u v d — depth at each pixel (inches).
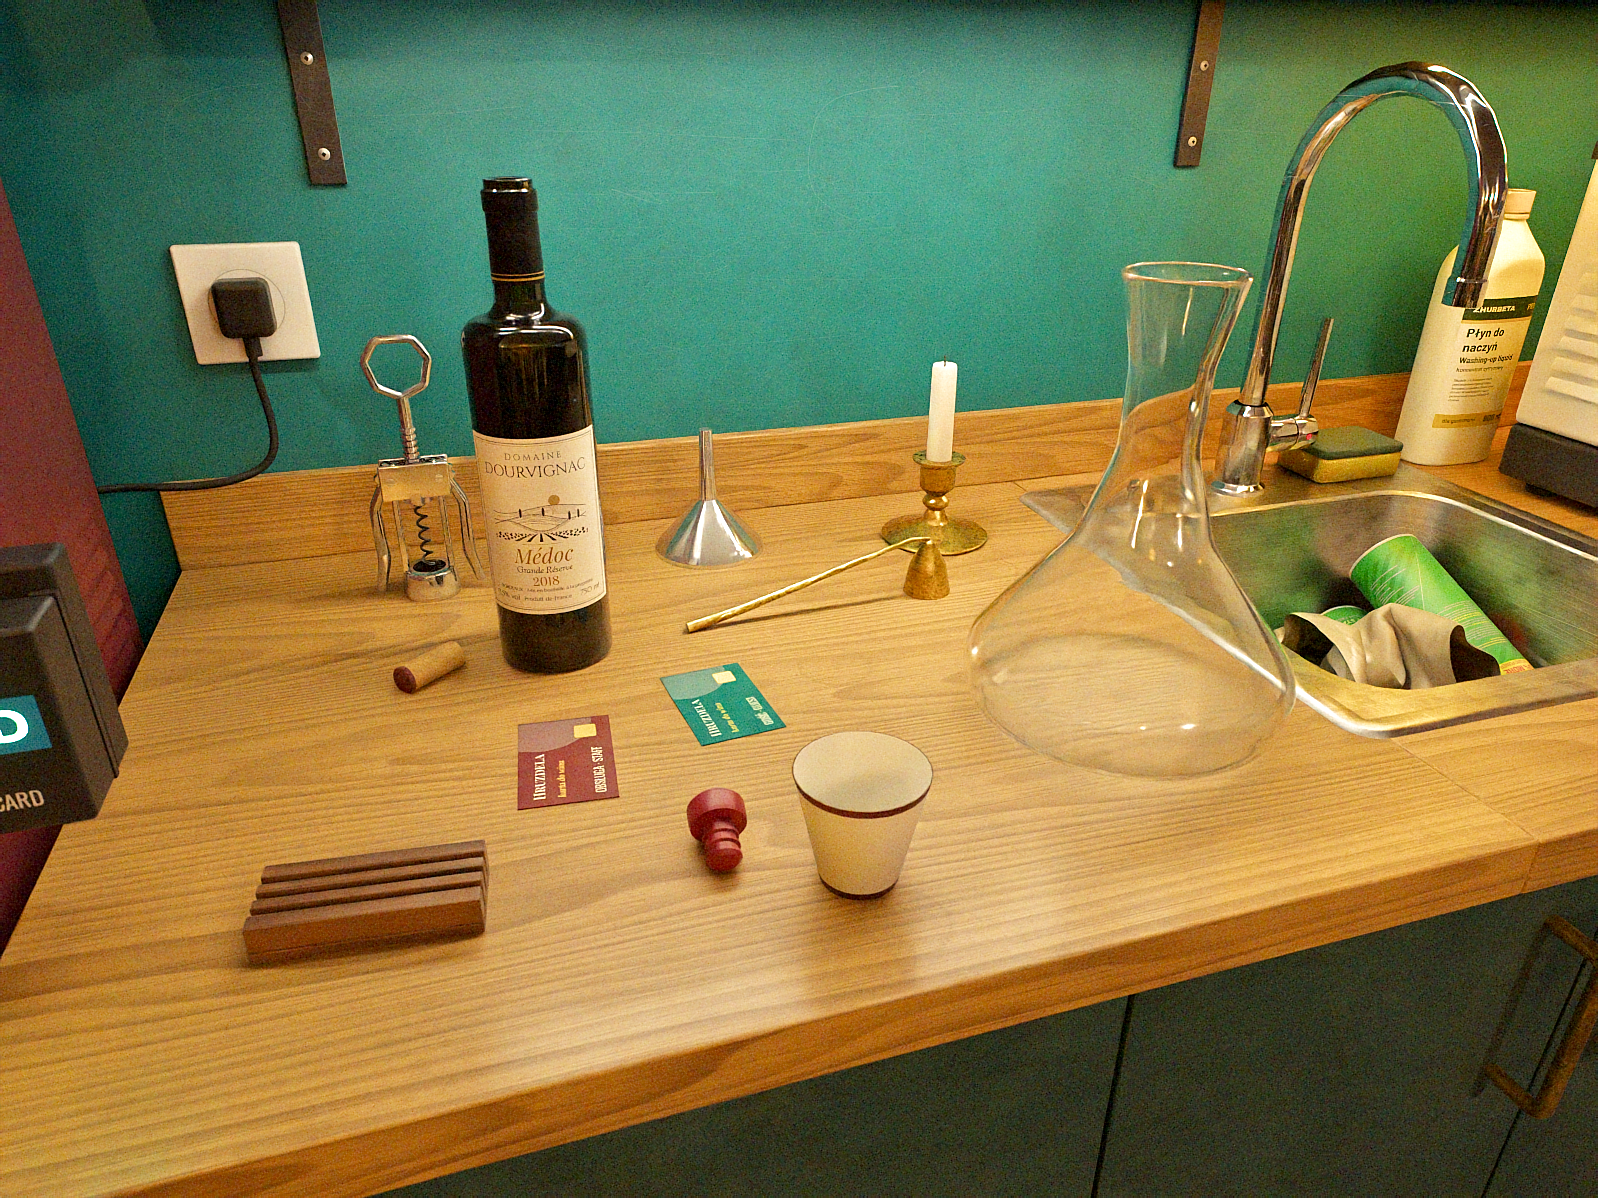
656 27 31.49
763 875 20.86
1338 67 38.61
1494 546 37.84
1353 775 23.96
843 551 35.08
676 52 31.93
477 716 25.98
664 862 21.20
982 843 21.76
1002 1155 22.98
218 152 29.57
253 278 30.36
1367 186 41.07
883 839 19.21
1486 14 39.50
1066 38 35.23
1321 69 38.44
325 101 29.60
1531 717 26.17
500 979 18.45
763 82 33.00
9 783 16.88
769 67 32.87
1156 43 36.22
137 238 29.86
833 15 32.80
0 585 16.94
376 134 30.51
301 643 29.27
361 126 30.32
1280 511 38.97
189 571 33.44
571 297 33.98
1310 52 38.04
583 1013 17.79
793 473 38.28
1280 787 23.54
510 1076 16.68
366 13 29.25
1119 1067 23.04
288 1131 15.82
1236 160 38.95
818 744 20.74
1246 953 20.54
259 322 30.44
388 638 29.55
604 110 32.00
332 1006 17.92
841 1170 21.53
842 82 33.70
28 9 27.14
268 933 18.52
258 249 30.51
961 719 25.95
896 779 20.93
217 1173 15.32
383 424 33.90
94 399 31.21
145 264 30.17
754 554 34.41
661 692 27.02
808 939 19.33
